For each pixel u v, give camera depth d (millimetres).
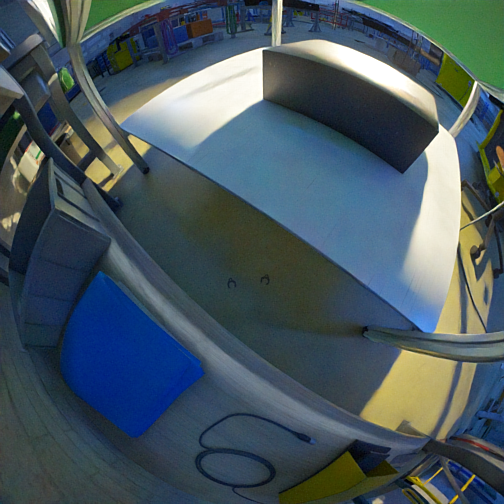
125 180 612
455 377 379
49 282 206
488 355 74
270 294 497
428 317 255
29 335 139
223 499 147
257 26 1616
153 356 240
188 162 342
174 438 222
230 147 351
